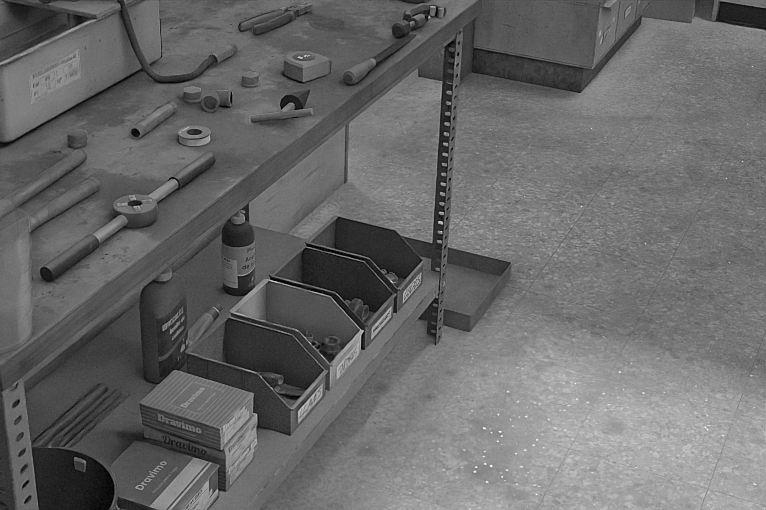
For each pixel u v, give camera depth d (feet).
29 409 8.367
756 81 15.707
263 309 9.186
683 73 15.858
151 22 7.477
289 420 8.160
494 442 9.206
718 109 14.872
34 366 5.087
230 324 8.675
